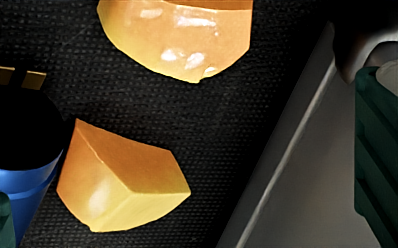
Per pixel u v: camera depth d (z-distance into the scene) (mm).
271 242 284
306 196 264
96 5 234
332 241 249
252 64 265
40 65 245
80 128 261
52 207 291
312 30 260
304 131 265
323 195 254
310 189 261
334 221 249
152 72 257
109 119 267
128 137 275
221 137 286
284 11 252
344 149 244
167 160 279
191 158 290
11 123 231
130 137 275
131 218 271
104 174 259
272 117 284
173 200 274
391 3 240
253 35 256
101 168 259
